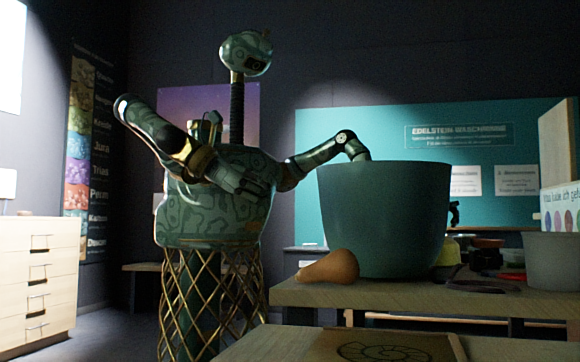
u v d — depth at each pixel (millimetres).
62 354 2967
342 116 4380
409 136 4219
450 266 1209
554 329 3751
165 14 4933
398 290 812
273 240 4421
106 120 4578
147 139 1078
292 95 4526
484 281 880
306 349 620
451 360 558
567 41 4020
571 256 807
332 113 4405
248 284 1309
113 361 2829
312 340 667
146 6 4996
